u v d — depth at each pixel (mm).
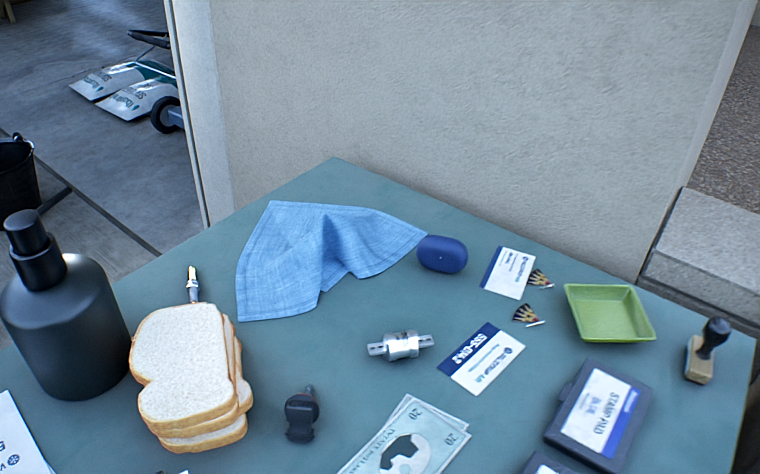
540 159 695
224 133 1138
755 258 635
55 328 412
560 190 697
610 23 558
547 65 628
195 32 1033
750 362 529
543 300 607
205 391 425
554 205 714
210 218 1358
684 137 563
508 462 439
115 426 449
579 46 592
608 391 484
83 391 460
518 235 710
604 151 633
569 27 589
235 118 1091
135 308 573
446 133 773
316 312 582
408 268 648
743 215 718
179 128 2522
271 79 961
